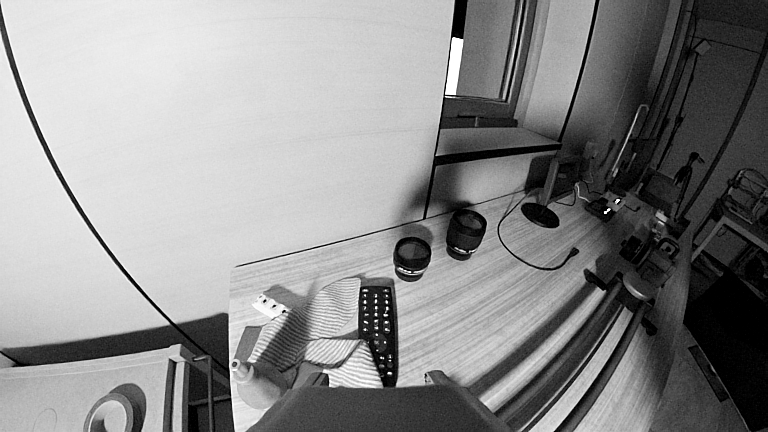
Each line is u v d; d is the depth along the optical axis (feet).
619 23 1.742
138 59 0.629
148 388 0.802
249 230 1.316
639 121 4.578
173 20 0.624
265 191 1.236
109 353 1.226
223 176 1.083
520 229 1.815
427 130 1.484
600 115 2.604
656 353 0.775
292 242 1.507
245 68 0.871
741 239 3.622
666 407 1.888
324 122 1.177
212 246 1.253
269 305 1.063
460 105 2.335
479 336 1.046
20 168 0.483
